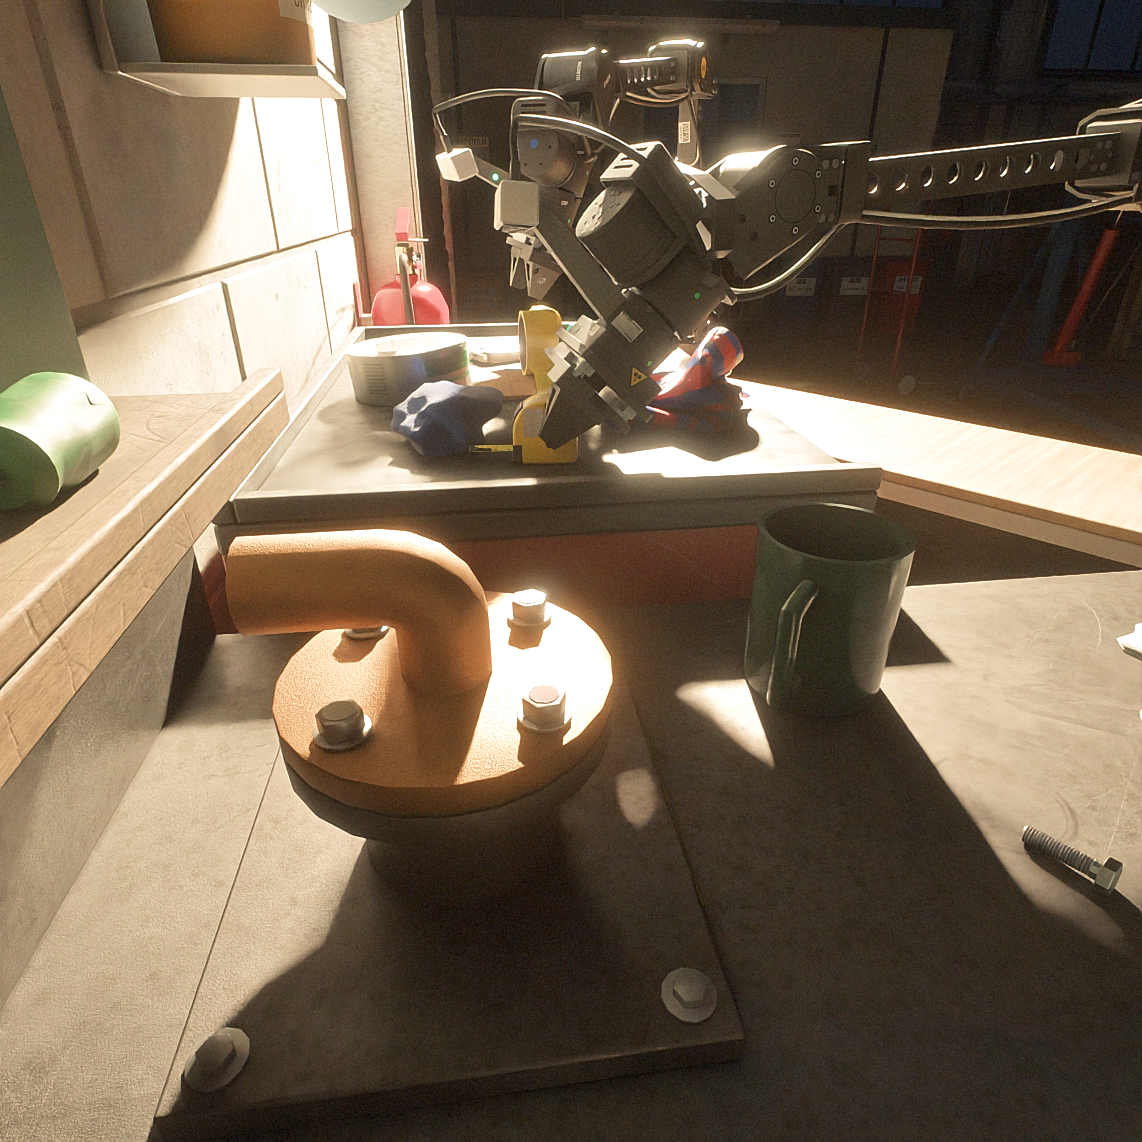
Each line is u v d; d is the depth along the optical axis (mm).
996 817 332
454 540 500
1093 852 314
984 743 377
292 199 923
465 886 270
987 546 2690
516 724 244
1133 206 668
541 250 836
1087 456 1110
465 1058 226
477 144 6068
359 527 486
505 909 273
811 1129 221
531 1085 228
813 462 575
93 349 420
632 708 381
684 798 343
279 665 440
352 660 277
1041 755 369
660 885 283
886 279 6582
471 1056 227
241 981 248
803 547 428
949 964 268
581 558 524
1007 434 1213
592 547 521
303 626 241
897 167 546
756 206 491
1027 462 1086
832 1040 244
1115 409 4414
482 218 6331
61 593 176
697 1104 227
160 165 528
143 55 481
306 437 637
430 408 589
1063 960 270
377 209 1485
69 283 399
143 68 447
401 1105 224
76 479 253
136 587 213
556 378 505
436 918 270
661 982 248
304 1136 220
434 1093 223
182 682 415
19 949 264
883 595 361
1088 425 3588
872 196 549
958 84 8562
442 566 245
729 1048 234
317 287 1038
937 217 557
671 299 516
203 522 267
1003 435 1208
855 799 342
